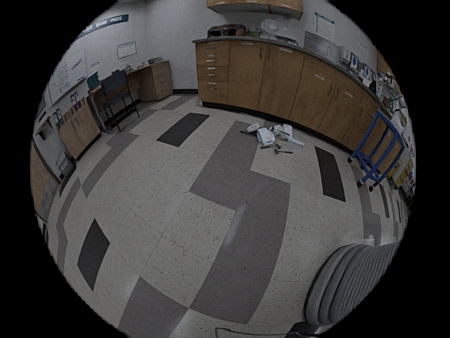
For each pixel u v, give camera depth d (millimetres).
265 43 635
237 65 907
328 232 479
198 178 758
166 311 221
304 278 333
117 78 813
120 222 517
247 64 866
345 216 517
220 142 989
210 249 490
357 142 773
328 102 751
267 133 944
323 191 676
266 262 436
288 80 823
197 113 1352
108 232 451
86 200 548
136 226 524
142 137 1069
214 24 859
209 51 859
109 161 851
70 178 653
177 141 1002
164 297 284
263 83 956
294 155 909
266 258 450
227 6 482
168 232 530
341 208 565
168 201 647
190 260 446
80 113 667
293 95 907
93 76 620
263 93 1035
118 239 443
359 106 527
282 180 750
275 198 667
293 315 171
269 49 669
